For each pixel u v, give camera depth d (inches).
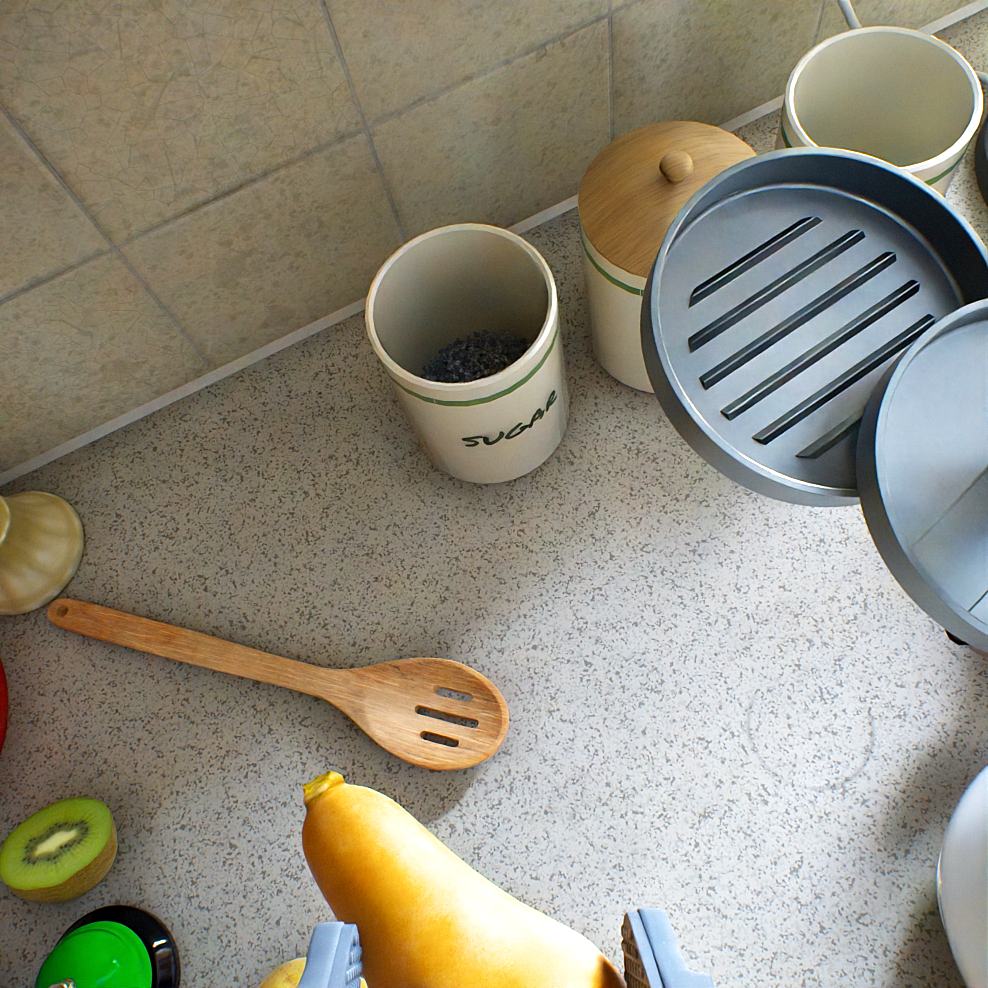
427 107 21.18
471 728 21.03
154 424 25.39
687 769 20.67
